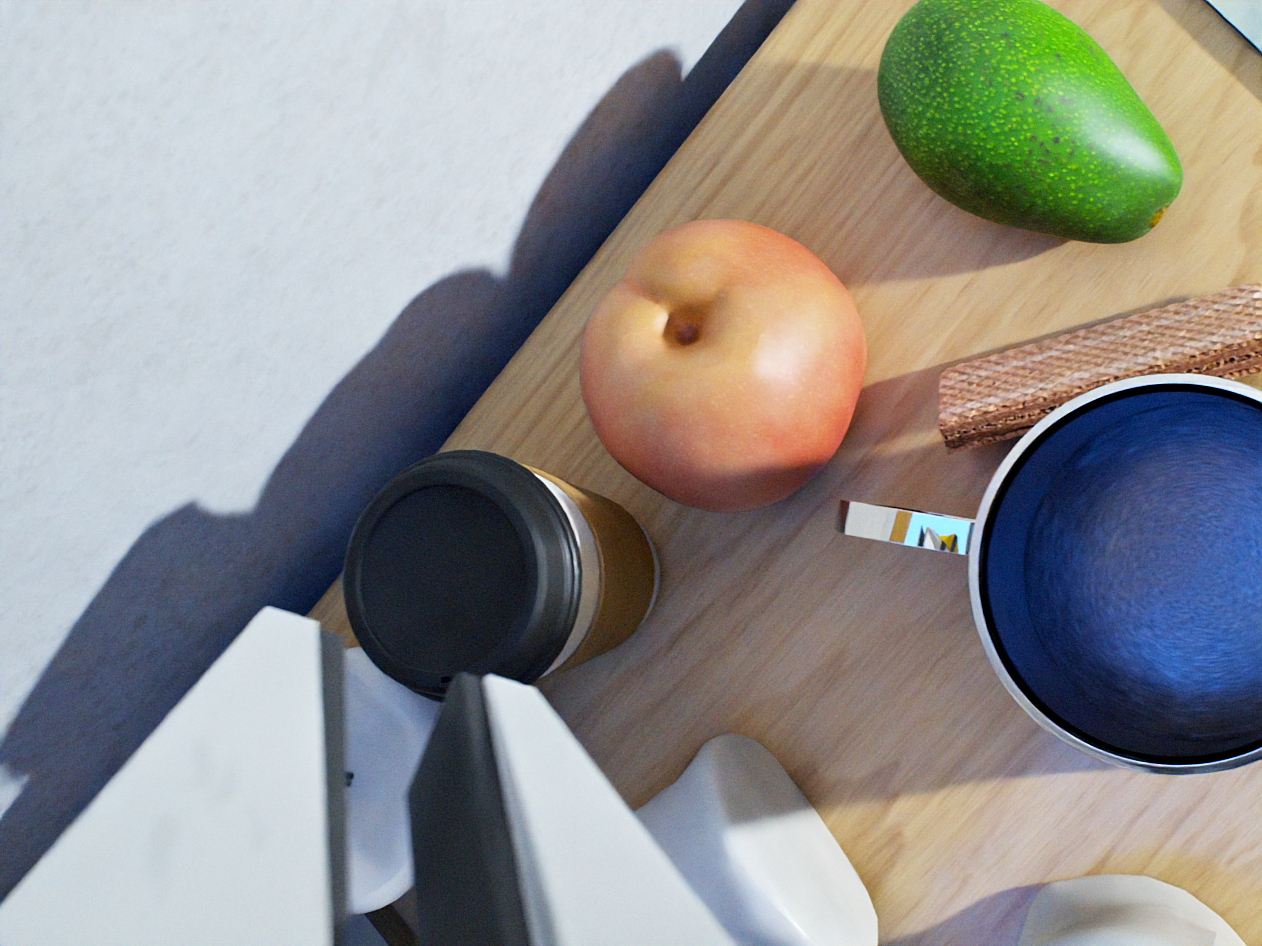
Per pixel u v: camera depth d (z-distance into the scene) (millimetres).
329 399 531
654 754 545
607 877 88
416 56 438
